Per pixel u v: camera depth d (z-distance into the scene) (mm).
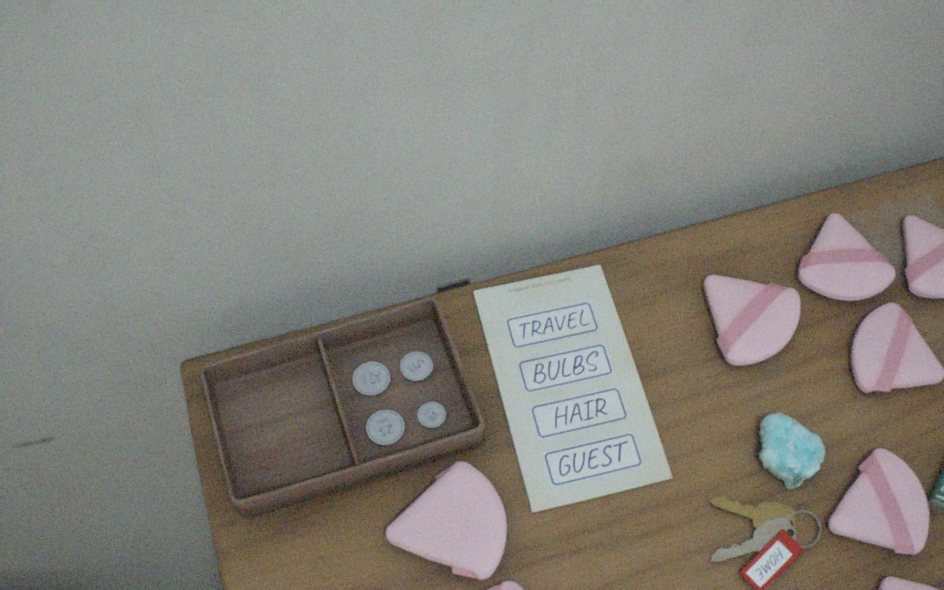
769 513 591
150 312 655
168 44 475
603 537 591
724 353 645
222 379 648
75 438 763
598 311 673
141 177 547
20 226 546
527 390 643
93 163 525
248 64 503
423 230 671
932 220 709
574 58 572
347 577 582
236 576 583
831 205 718
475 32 533
